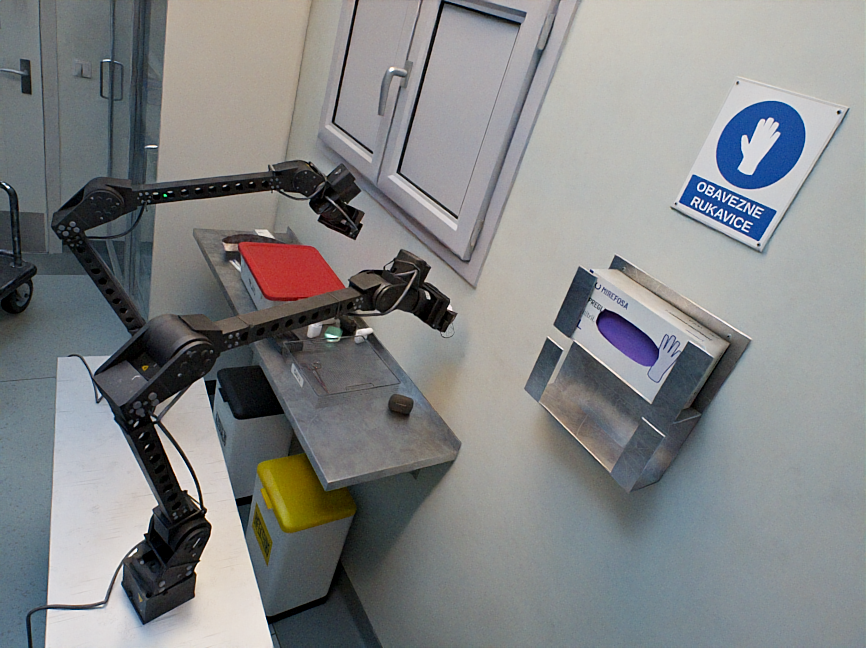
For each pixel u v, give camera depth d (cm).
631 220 98.0
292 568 172.2
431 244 144.8
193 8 180.5
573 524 111.9
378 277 105.3
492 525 132.0
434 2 135.9
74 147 308.9
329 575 186.4
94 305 301.5
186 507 91.2
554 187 111.8
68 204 110.4
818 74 74.1
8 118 286.9
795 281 77.5
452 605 146.6
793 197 76.9
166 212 210.7
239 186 121.3
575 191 107.6
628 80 97.2
